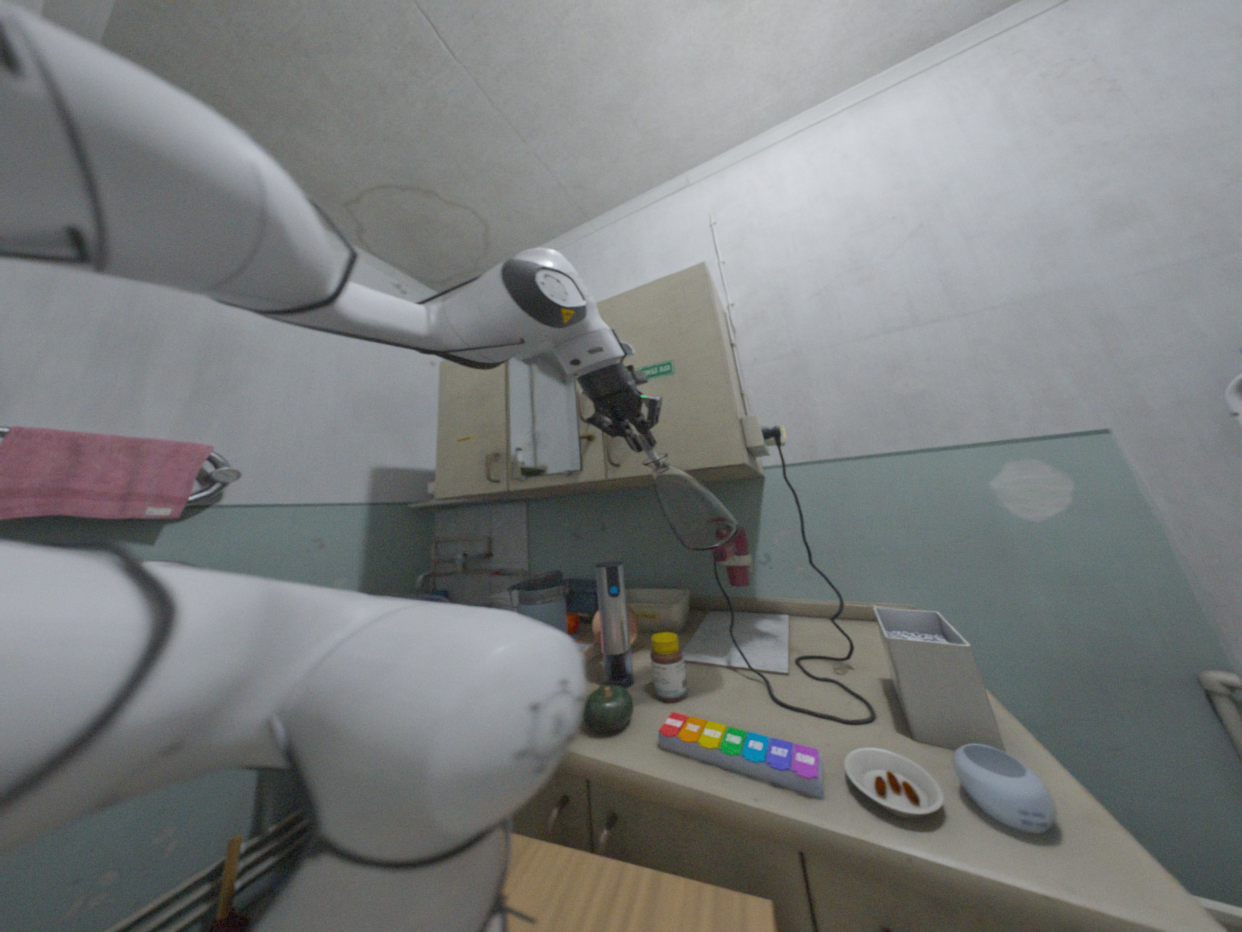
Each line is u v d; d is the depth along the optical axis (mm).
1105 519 644
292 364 1170
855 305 906
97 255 137
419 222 1324
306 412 1177
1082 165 751
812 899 306
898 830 289
